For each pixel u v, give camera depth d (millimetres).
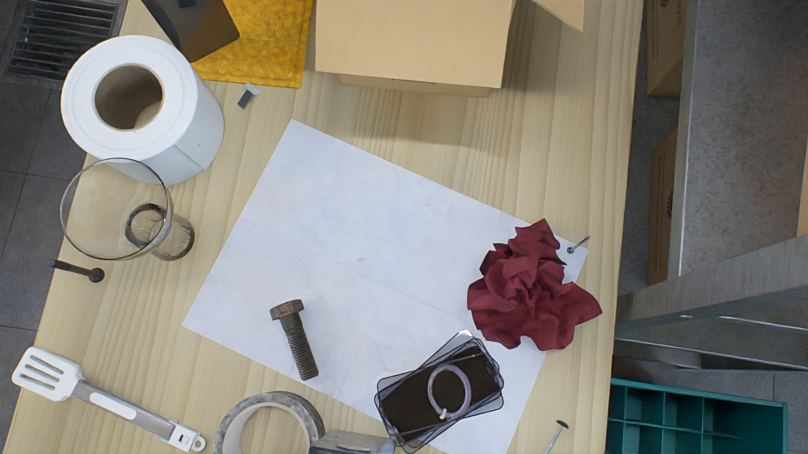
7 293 1631
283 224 797
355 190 807
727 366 1339
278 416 749
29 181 1693
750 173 676
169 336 768
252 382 757
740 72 700
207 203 803
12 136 1720
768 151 681
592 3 862
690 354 1461
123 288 781
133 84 769
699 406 1181
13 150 1712
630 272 1077
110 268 786
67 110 716
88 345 766
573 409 750
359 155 816
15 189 1689
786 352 1049
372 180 809
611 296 778
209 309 775
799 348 1051
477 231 795
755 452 1109
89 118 714
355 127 825
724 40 708
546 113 829
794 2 718
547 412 750
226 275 784
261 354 763
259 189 807
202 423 747
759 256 498
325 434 681
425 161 815
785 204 669
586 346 766
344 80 823
